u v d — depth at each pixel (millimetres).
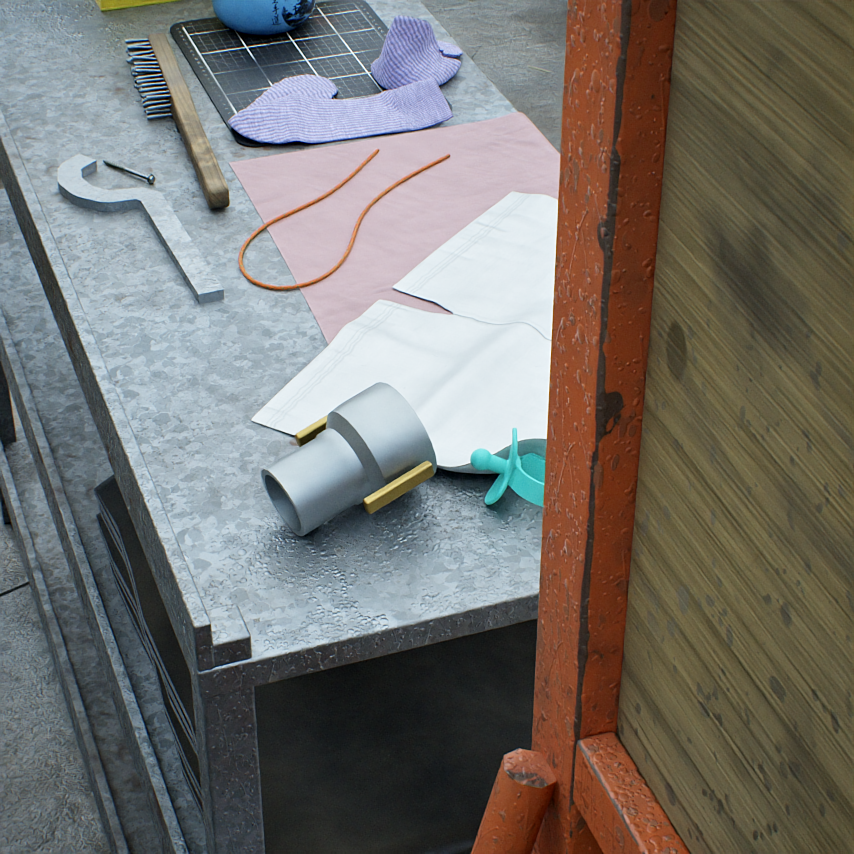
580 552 830
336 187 1791
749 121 651
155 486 1368
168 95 1896
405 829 1531
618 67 696
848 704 666
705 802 806
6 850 2329
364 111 1909
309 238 1722
